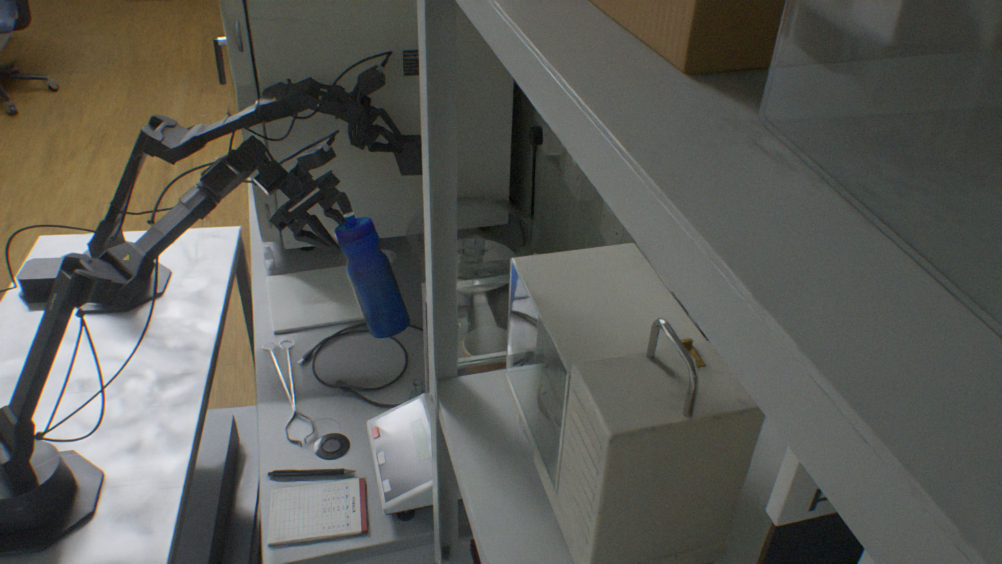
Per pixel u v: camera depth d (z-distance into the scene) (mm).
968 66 435
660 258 310
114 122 4199
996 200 309
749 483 890
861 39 423
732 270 261
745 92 388
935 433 204
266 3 1499
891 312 246
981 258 274
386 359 1571
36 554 1228
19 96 4409
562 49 426
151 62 4906
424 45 723
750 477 897
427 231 854
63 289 1172
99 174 3740
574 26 459
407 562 1372
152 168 3811
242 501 2072
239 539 1978
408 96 1686
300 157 1249
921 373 223
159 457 1395
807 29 408
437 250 892
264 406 1451
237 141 4085
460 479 888
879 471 202
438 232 878
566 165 1573
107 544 1248
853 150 340
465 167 1823
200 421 1488
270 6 1504
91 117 4235
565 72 399
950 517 182
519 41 452
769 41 405
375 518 1263
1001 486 191
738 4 387
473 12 547
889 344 233
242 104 1605
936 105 387
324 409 1452
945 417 209
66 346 1619
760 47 406
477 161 1823
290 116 1638
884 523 203
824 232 283
